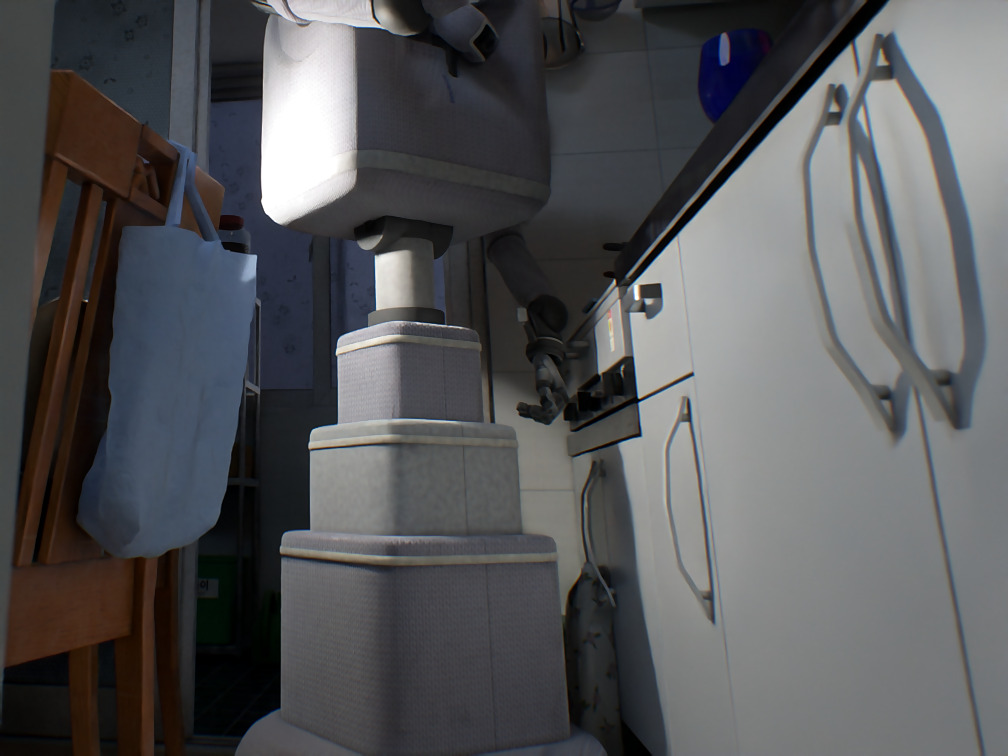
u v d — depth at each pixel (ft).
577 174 7.040
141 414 3.290
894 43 1.869
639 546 4.421
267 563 11.236
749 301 2.773
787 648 2.579
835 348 1.978
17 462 1.167
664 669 4.025
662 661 4.050
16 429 1.175
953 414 1.691
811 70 2.325
